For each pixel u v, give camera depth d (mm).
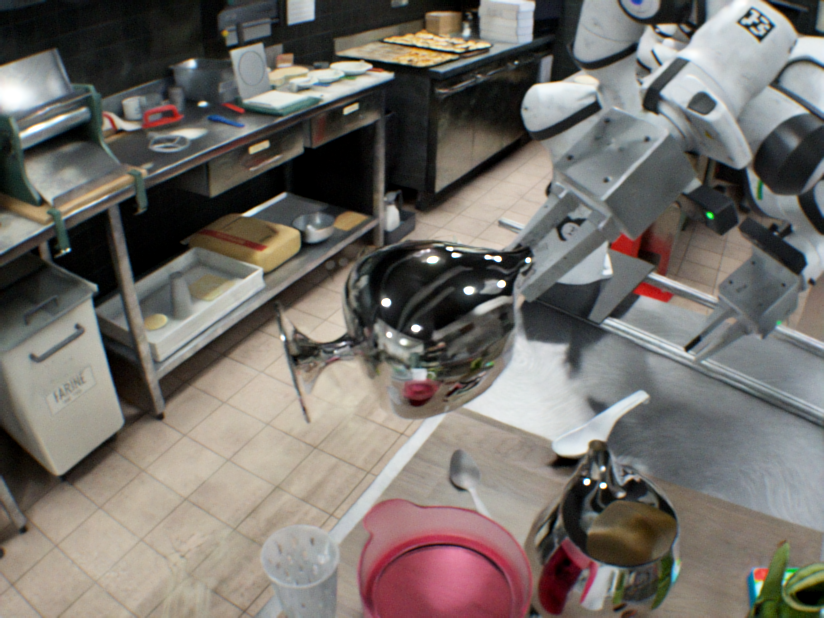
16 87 1579
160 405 2180
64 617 1480
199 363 2497
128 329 2177
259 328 2715
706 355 914
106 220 1771
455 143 3629
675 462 912
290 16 3043
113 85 2272
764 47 515
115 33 2179
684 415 1001
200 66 2568
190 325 2255
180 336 2227
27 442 1814
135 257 2685
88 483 1922
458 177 3806
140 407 2259
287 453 2119
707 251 3487
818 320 2360
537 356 1126
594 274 1291
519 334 1180
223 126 2188
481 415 994
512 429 970
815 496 839
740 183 4427
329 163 3384
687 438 956
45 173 1610
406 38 3755
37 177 1587
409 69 3278
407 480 878
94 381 1862
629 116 574
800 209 876
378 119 2920
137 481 1957
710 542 782
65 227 1573
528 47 4158
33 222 1536
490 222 3651
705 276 3239
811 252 887
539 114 1112
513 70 4069
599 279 1305
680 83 530
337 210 3248
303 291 2973
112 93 2283
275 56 3039
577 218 1219
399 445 2176
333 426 2240
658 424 983
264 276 2685
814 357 1140
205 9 2503
